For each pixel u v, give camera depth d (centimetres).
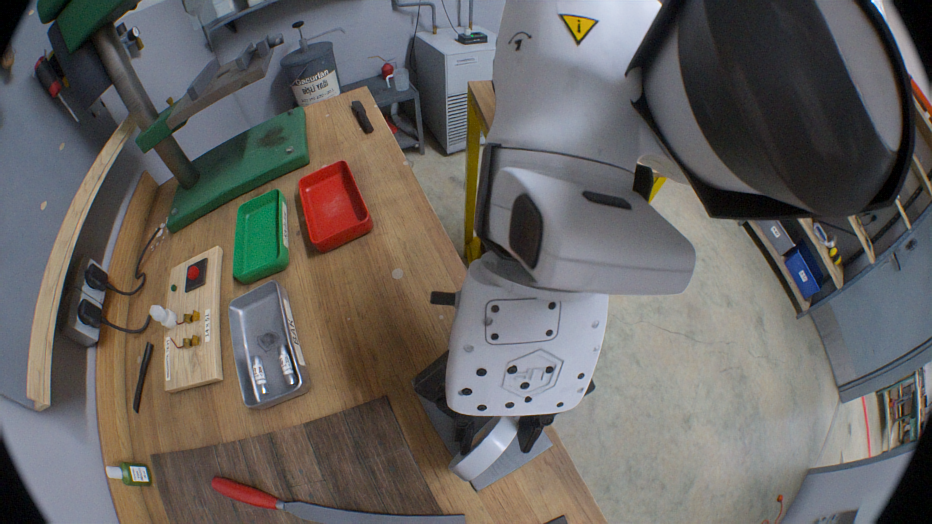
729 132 5.4
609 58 9.6
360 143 50.2
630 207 9.7
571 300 13.6
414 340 31.4
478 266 17.3
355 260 36.8
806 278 102.0
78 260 17.2
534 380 16.2
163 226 40.3
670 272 7.9
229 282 34.3
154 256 36.2
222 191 40.7
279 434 23.9
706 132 6.9
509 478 23.1
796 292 109.3
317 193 43.0
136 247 36.2
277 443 23.3
